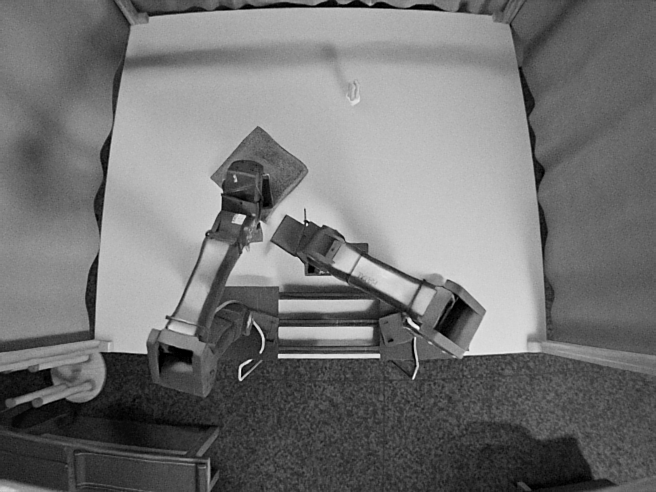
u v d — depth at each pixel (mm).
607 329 749
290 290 989
